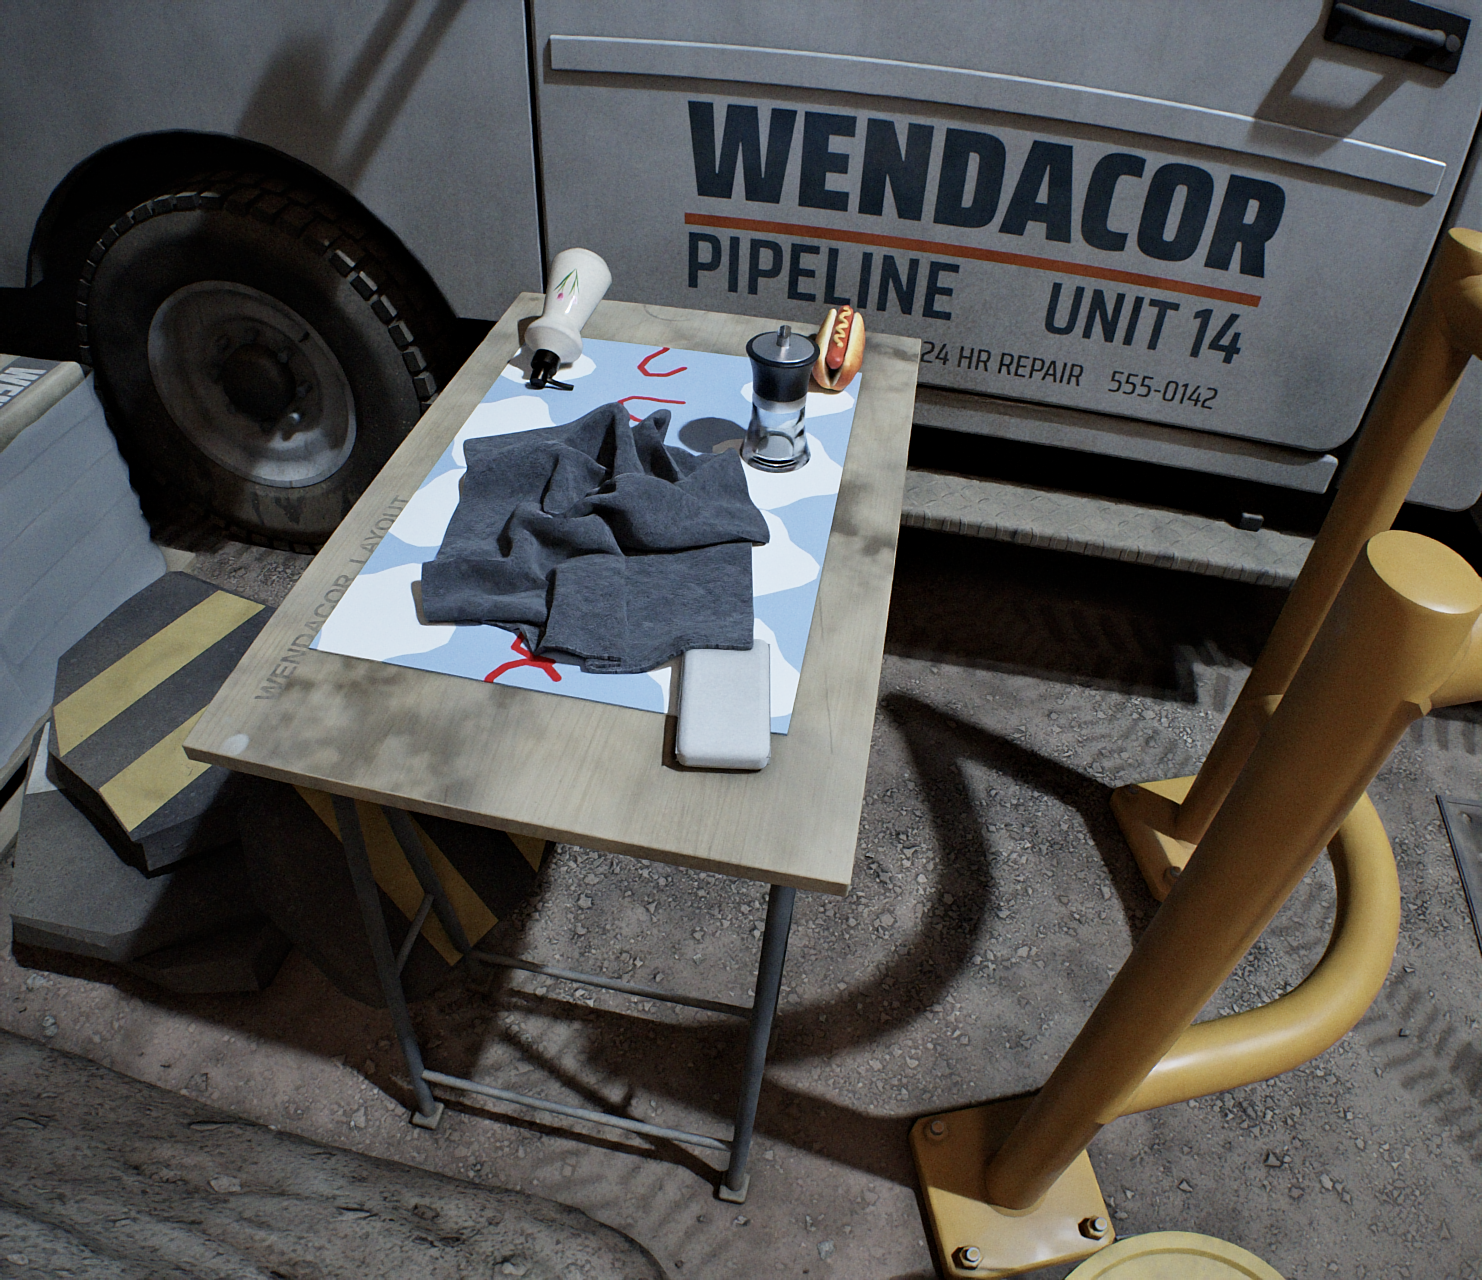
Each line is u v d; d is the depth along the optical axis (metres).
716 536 0.934
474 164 1.508
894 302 1.522
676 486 0.941
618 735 0.794
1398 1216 1.212
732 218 1.485
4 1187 0.897
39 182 1.658
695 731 0.764
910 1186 1.285
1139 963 0.841
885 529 0.986
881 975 1.515
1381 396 1.109
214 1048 1.388
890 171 1.387
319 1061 1.387
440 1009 1.457
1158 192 1.319
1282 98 1.191
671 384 1.165
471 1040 1.424
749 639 0.828
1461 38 1.062
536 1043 1.426
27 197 1.684
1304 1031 1.027
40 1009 1.405
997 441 2.565
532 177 1.506
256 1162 1.161
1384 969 1.087
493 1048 1.417
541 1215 1.206
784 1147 1.325
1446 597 0.518
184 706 1.462
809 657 0.860
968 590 2.150
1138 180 1.315
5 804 1.655
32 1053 1.281
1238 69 1.182
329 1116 1.330
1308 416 1.483
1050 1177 1.133
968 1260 1.168
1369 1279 1.152
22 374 1.591
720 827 0.735
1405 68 1.117
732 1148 1.202
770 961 0.954
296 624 0.874
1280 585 1.610
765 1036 1.035
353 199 1.582
